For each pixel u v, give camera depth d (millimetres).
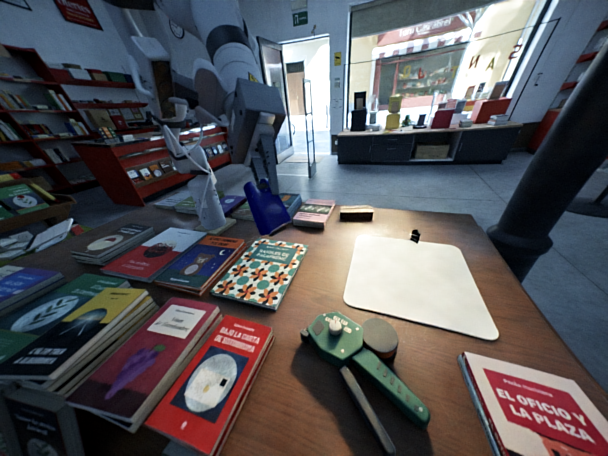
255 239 862
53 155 3884
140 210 1180
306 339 486
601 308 1521
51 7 4108
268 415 394
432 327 505
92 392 423
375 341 450
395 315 529
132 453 567
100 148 3037
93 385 432
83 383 437
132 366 449
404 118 4404
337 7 4052
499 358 451
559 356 456
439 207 2743
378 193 3243
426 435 364
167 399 394
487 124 3779
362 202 3027
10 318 578
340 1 4007
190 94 310
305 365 454
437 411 386
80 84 4354
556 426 351
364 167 4359
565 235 2134
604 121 881
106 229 1024
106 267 753
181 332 498
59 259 852
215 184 4134
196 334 493
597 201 2455
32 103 3896
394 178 3713
